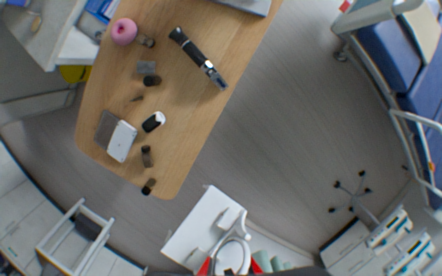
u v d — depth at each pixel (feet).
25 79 2.322
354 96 4.022
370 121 4.189
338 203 5.053
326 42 3.675
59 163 5.068
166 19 1.305
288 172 4.745
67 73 2.913
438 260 1.855
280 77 4.025
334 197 4.979
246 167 4.740
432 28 1.329
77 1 1.100
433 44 1.424
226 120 4.391
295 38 3.718
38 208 4.706
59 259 4.001
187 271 6.341
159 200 5.197
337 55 3.487
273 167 4.714
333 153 4.531
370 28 1.680
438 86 1.690
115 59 1.413
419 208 3.686
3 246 2.535
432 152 2.090
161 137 1.614
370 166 4.616
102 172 5.026
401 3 0.855
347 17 1.881
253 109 4.283
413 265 1.624
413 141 2.479
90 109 1.559
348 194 4.574
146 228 5.625
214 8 1.268
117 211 5.479
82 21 2.775
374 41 1.738
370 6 1.390
